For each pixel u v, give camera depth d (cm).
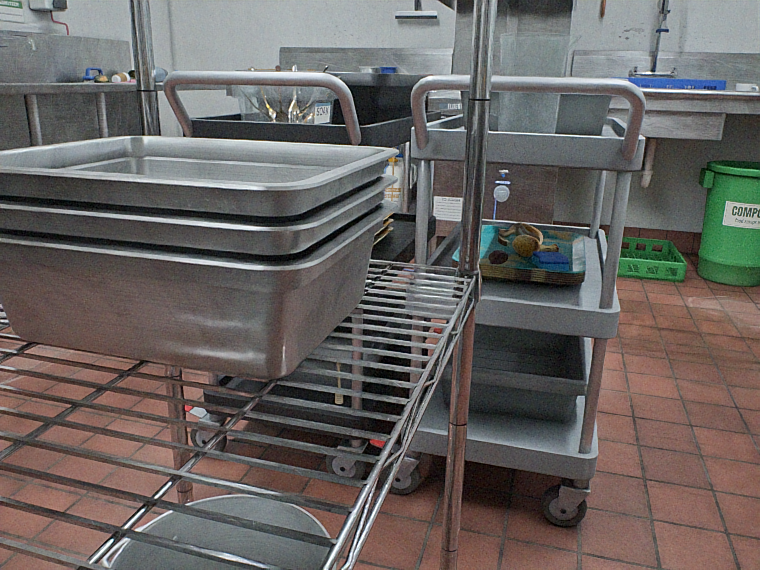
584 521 139.1
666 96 279.7
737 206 294.7
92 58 342.7
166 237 43.3
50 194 45.0
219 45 408.4
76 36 329.8
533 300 131.6
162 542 30.5
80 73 335.5
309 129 124.2
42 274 48.5
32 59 304.2
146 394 44.7
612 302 119.9
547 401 144.7
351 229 50.8
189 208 42.1
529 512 141.8
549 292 136.8
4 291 50.6
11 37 259.0
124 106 296.4
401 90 161.3
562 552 129.7
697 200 356.0
